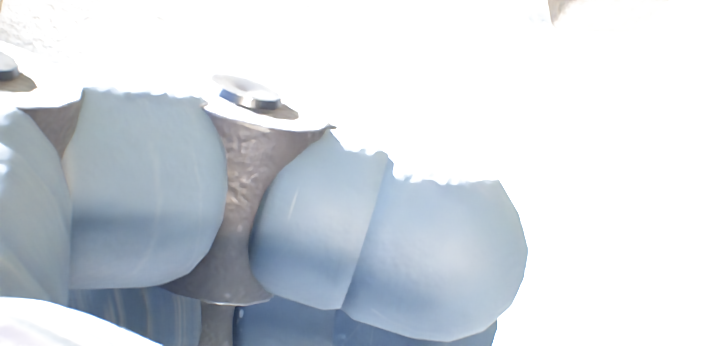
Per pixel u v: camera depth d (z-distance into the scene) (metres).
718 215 0.691
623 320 0.658
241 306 0.097
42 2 0.628
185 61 0.639
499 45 0.687
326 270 0.083
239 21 0.653
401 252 0.082
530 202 0.664
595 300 0.656
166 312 0.093
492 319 0.085
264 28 0.656
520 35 0.692
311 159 0.083
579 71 0.695
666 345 0.660
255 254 0.083
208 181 0.079
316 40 0.659
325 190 0.082
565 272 0.657
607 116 0.691
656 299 0.667
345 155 0.083
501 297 0.084
